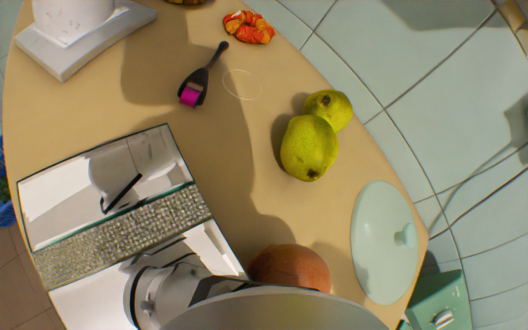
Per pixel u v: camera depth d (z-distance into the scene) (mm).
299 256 140
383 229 261
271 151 254
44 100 162
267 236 206
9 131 128
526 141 116
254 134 255
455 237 282
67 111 172
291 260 137
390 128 336
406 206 316
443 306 235
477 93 181
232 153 232
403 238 237
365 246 239
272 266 137
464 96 203
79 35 190
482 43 138
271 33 348
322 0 308
